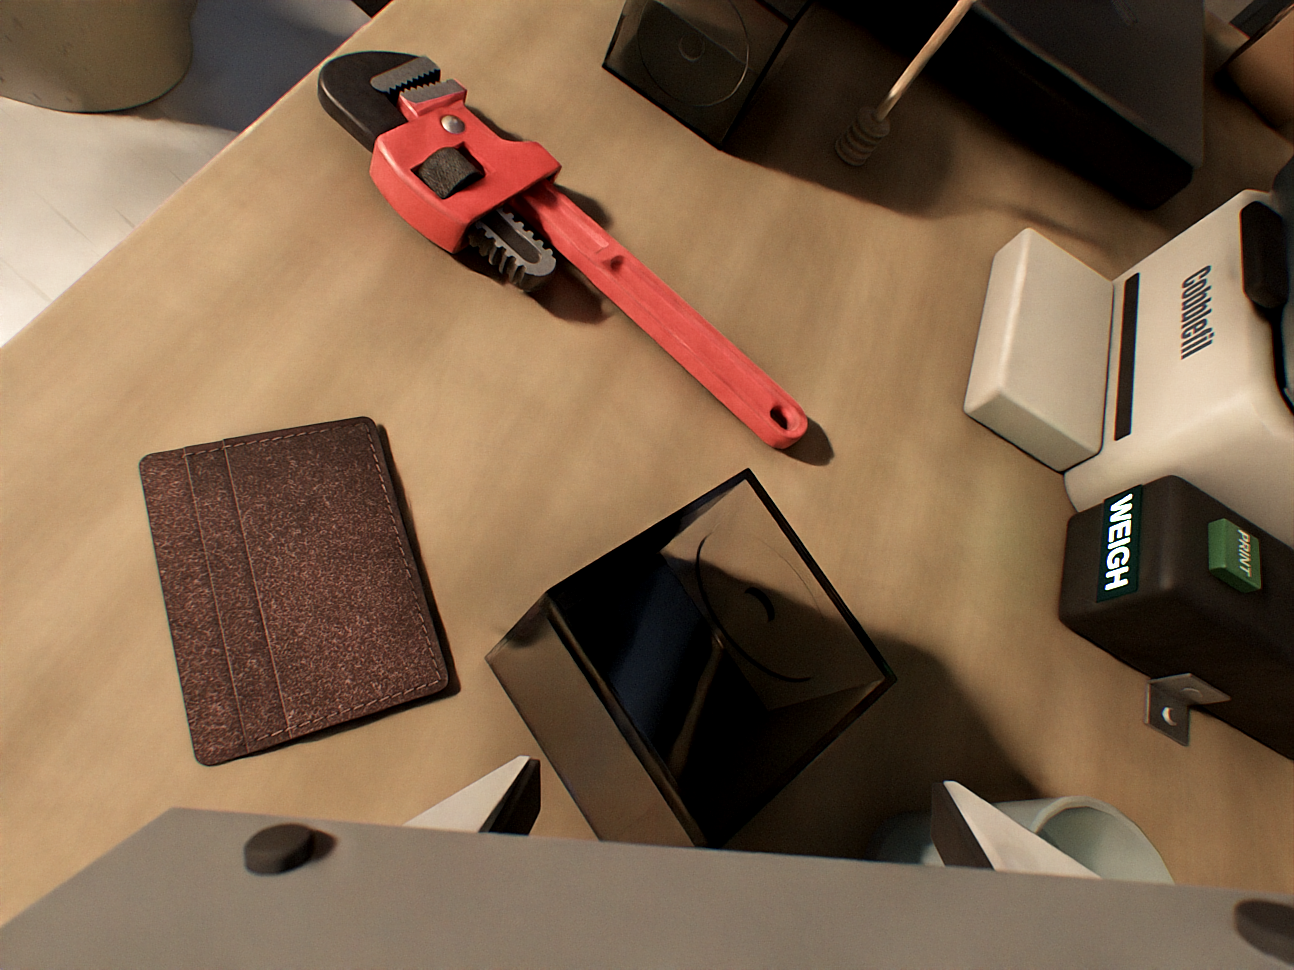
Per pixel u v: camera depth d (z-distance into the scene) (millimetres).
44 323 253
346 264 301
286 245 295
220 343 271
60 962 56
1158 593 313
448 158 303
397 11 364
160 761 218
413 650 251
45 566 227
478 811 120
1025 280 408
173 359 263
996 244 461
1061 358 393
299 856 68
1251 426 313
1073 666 352
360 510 263
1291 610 327
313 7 597
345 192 314
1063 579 364
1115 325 420
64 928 60
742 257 380
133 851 70
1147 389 370
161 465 248
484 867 68
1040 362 385
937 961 57
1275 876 345
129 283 268
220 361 269
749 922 61
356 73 312
